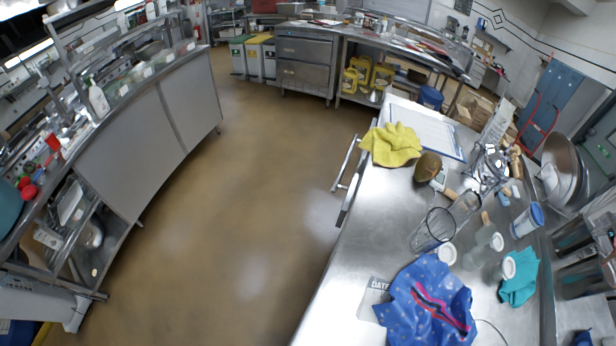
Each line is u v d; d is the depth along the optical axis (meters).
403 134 0.607
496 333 0.221
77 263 0.693
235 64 2.391
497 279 0.320
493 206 0.471
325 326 0.309
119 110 0.736
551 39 1.196
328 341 0.288
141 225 1.176
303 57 1.748
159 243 1.162
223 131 1.900
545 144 0.428
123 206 0.949
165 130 1.179
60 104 0.502
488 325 0.245
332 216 1.393
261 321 0.937
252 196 1.467
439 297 0.321
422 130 0.667
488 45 2.670
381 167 0.555
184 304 0.927
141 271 0.996
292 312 0.987
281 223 1.348
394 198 0.493
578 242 0.185
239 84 2.508
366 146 0.612
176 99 1.172
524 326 0.199
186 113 1.319
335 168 1.654
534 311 0.213
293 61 1.787
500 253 0.368
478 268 0.354
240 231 1.294
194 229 1.270
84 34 1.934
